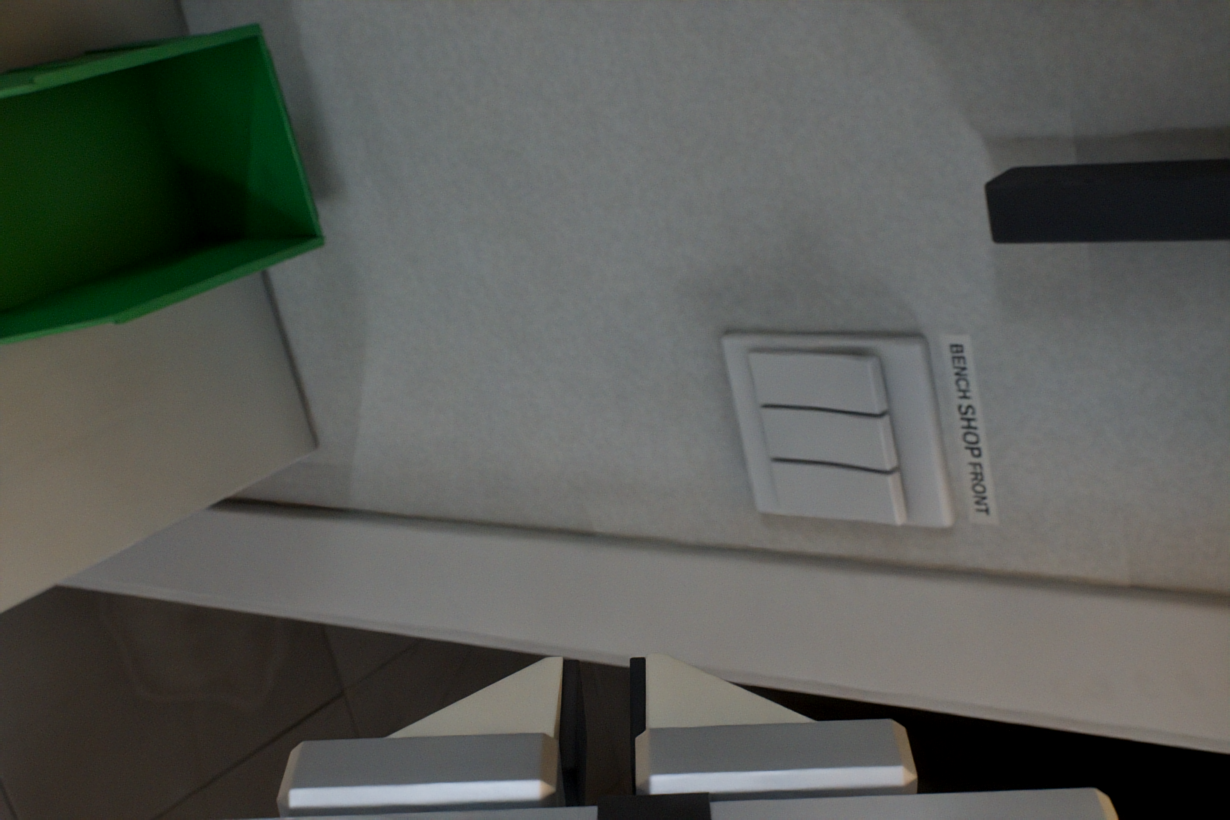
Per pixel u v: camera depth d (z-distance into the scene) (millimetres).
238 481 834
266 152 757
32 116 728
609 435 777
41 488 745
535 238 750
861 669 745
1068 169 592
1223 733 665
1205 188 554
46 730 1828
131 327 779
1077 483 664
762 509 738
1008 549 693
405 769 187
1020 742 3901
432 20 727
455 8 718
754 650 772
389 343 824
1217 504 637
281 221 771
